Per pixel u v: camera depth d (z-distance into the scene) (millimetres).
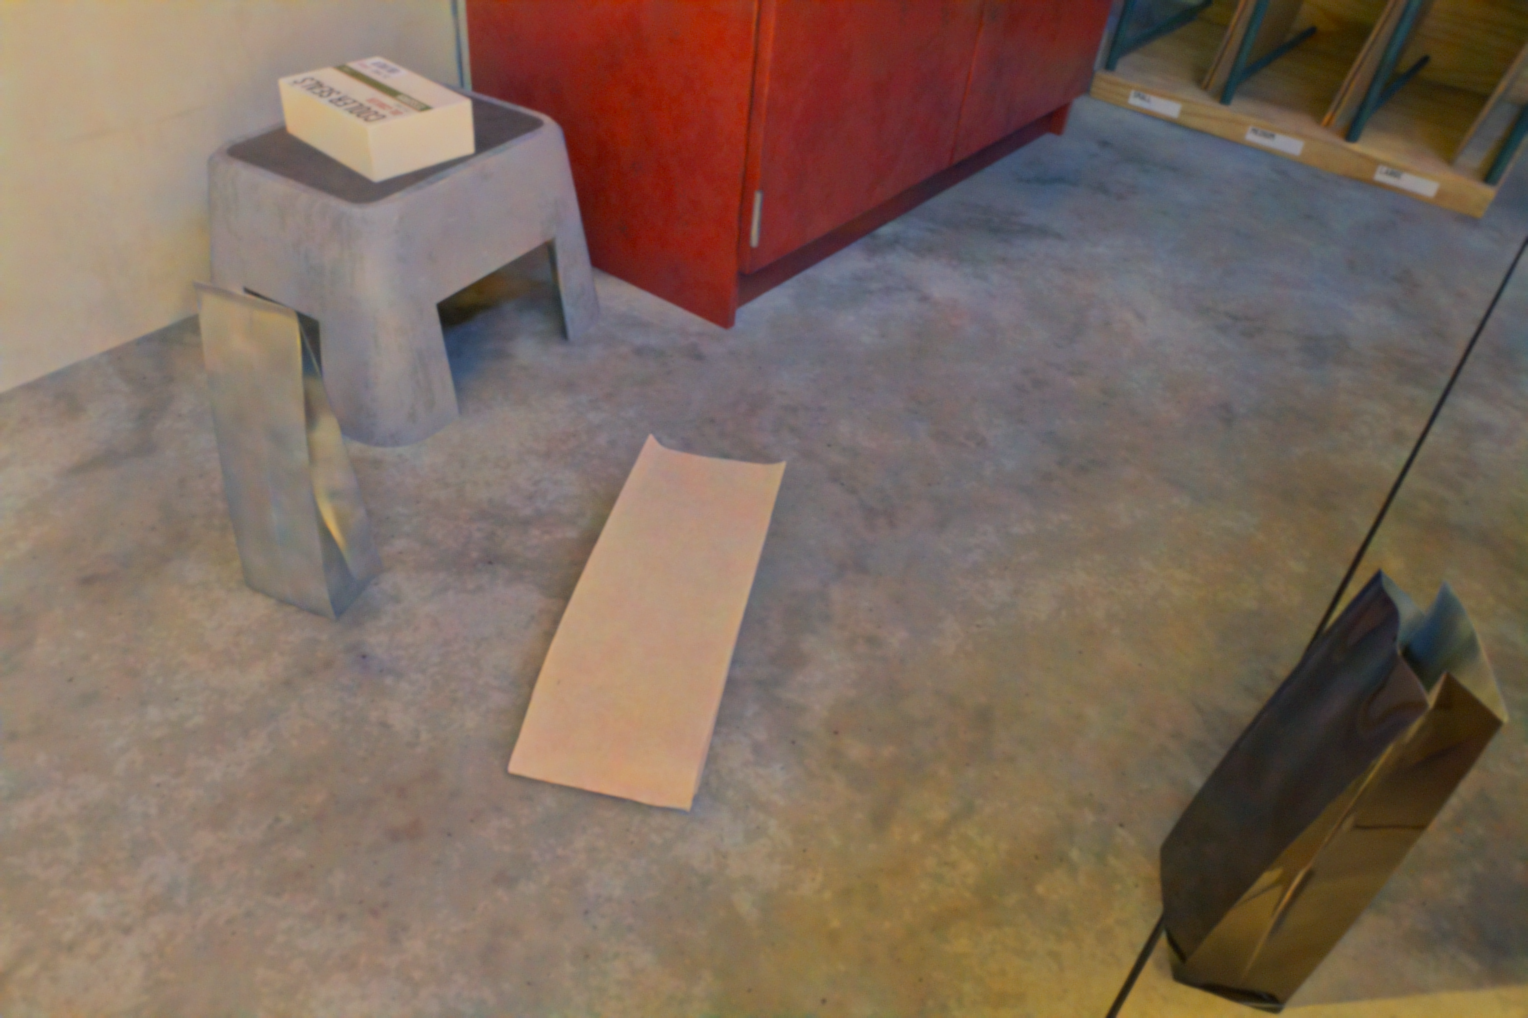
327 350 1005
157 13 1010
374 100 975
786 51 1045
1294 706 614
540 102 1247
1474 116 1882
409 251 961
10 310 1031
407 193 952
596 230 1294
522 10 1193
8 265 1011
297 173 967
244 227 990
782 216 1182
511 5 1200
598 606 834
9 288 1021
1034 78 1536
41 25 938
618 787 752
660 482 936
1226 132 1819
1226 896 635
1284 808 593
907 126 1308
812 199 1214
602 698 781
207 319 747
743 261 1178
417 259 972
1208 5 2162
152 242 1112
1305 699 605
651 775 746
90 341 1109
